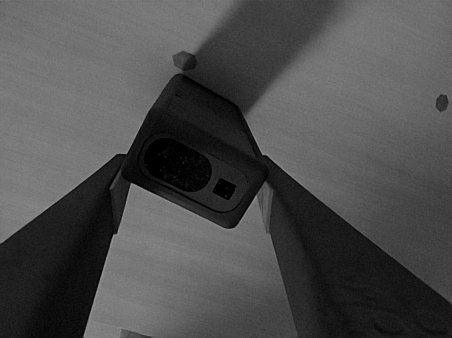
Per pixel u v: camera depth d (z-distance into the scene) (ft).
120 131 0.747
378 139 0.772
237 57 0.710
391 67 0.727
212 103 0.602
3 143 0.746
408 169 0.796
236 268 0.857
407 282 0.241
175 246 0.834
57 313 0.232
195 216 0.812
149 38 0.694
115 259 0.838
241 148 0.418
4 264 0.247
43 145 0.750
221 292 0.876
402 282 0.241
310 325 0.264
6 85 0.712
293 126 0.757
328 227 0.306
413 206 0.823
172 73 0.715
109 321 0.890
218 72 0.718
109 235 0.372
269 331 0.917
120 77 0.714
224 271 0.859
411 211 0.827
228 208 0.398
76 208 0.325
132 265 0.845
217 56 0.708
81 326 0.283
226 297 0.881
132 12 0.679
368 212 0.824
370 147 0.777
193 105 0.496
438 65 0.730
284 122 0.753
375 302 0.222
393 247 0.854
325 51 0.713
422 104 0.753
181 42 0.698
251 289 0.877
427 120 0.763
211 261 0.849
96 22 0.683
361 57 0.719
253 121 0.750
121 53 0.701
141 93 0.725
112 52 0.700
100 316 0.884
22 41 0.689
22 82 0.711
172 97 0.448
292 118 0.751
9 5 0.670
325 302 0.236
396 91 0.742
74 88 0.718
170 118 0.366
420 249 0.859
